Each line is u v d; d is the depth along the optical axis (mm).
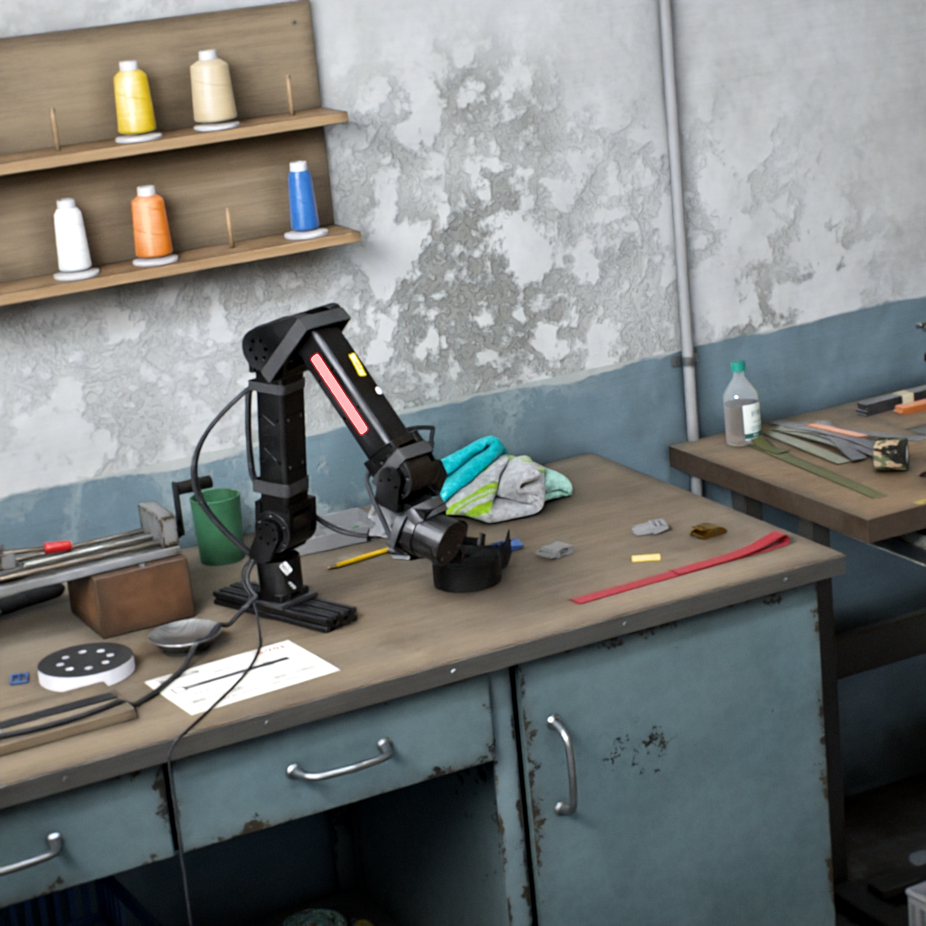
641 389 3778
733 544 3221
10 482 3304
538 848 3036
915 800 4135
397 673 2855
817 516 3450
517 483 3405
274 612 3091
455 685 2920
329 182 3421
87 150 3142
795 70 3784
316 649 2966
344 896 3647
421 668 2866
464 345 3604
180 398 3399
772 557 3151
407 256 3524
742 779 3173
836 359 3953
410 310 3546
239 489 3476
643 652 3048
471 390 3628
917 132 3929
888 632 3971
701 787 3142
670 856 3143
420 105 3479
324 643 2985
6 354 3260
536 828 3028
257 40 3320
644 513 3399
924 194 3965
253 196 3369
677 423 3827
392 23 3429
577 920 3092
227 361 3421
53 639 3100
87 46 3205
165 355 3373
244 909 3638
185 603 3123
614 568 3168
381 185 3477
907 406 3868
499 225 3587
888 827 4039
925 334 4033
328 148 3423
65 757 2692
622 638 3027
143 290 3335
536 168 3596
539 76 3564
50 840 2698
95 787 2715
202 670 2928
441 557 2906
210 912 3611
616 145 3655
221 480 3458
